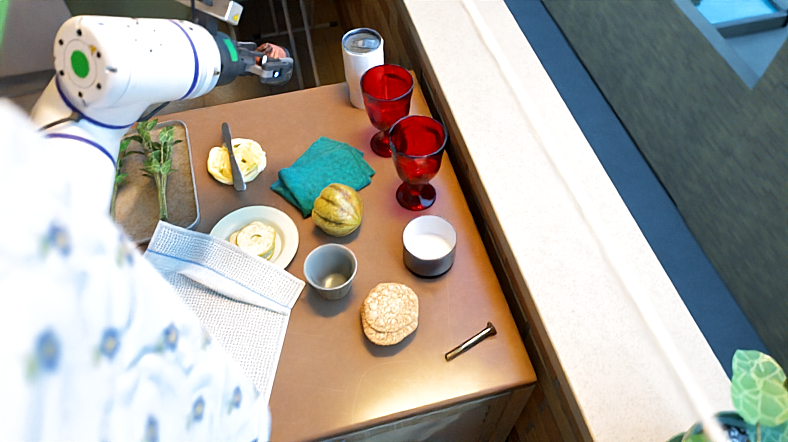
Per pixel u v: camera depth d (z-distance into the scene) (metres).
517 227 0.956
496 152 1.049
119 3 2.311
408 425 0.962
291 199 1.125
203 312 1.002
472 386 0.927
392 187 1.158
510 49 1.212
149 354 0.313
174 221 1.114
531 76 1.164
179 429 0.342
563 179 0.302
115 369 0.280
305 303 1.014
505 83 1.153
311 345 0.969
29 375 0.205
